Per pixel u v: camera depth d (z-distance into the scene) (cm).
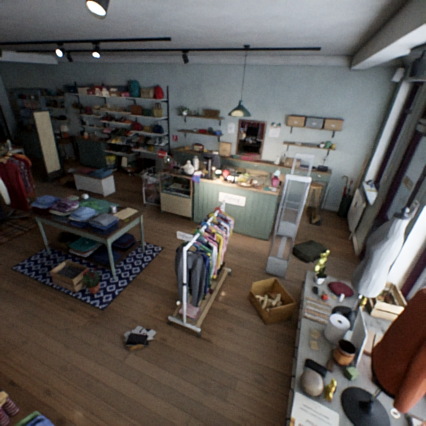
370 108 444.7
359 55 329.9
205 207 462.6
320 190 543.1
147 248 408.6
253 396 223.1
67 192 593.8
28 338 265.4
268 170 535.1
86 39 345.9
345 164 500.7
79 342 263.1
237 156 563.6
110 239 311.2
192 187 455.4
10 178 428.7
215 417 208.5
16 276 345.2
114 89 602.5
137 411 210.7
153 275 354.4
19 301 307.8
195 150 604.1
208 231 276.0
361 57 301.5
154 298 317.8
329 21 196.5
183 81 560.9
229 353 257.2
